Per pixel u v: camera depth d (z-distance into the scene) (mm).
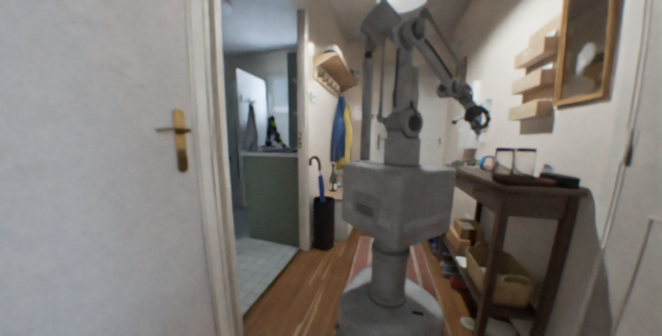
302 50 1636
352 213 935
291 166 1897
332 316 1197
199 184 786
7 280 350
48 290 407
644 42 558
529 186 812
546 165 980
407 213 717
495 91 1528
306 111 1723
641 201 564
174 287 702
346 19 2481
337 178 2510
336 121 2460
